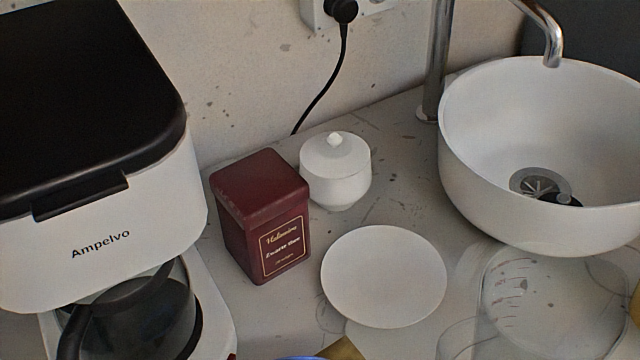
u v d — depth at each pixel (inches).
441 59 33.26
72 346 18.75
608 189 29.57
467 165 25.39
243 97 33.43
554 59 25.86
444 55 33.15
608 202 28.97
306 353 25.25
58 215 14.94
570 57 38.22
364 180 29.72
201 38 30.03
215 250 29.51
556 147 31.95
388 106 37.33
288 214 26.07
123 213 16.81
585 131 31.81
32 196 14.98
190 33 29.57
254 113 34.48
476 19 39.12
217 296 25.62
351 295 26.82
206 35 30.07
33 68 18.84
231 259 29.06
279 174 26.30
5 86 18.18
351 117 36.69
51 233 16.00
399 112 36.85
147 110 17.01
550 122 32.55
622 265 27.86
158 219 17.61
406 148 34.41
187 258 27.18
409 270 27.85
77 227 16.31
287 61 33.50
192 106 32.10
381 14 34.90
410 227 30.08
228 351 23.89
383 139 35.07
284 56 33.20
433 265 27.60
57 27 20.67
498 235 26.32
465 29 39.15
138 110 17.03
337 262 28.02
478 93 31.45
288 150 34.70
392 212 30.86
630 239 25.66
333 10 29.89
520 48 41.92
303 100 35.76
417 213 30.74
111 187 15.30
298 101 35.61
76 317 19.29
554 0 37.74
